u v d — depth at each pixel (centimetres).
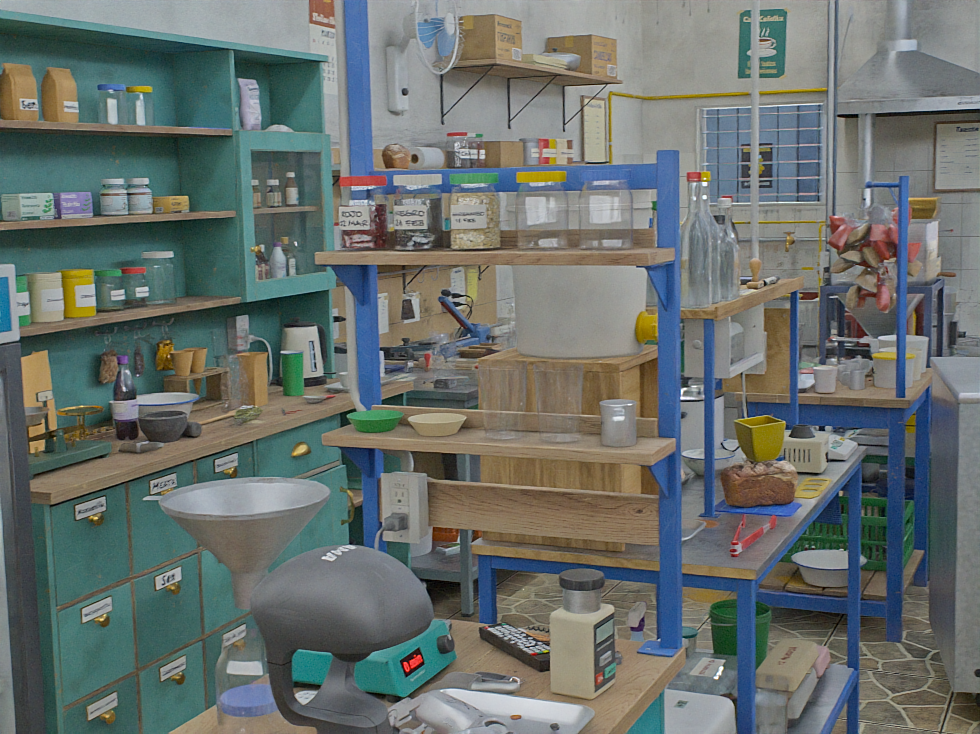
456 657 224.1
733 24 894.9
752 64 382.9
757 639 392.4
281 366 480.0
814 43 876.5
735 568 272.8
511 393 290.8
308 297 518.5
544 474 290.2
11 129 375.4
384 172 239.4
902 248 470.0
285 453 436.3
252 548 182.4
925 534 548.7
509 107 722.3
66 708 348.1
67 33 395.9
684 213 923.5
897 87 801.2
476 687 208.7
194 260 468.6
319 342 519.1
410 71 622.4
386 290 608.4
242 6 502.4
